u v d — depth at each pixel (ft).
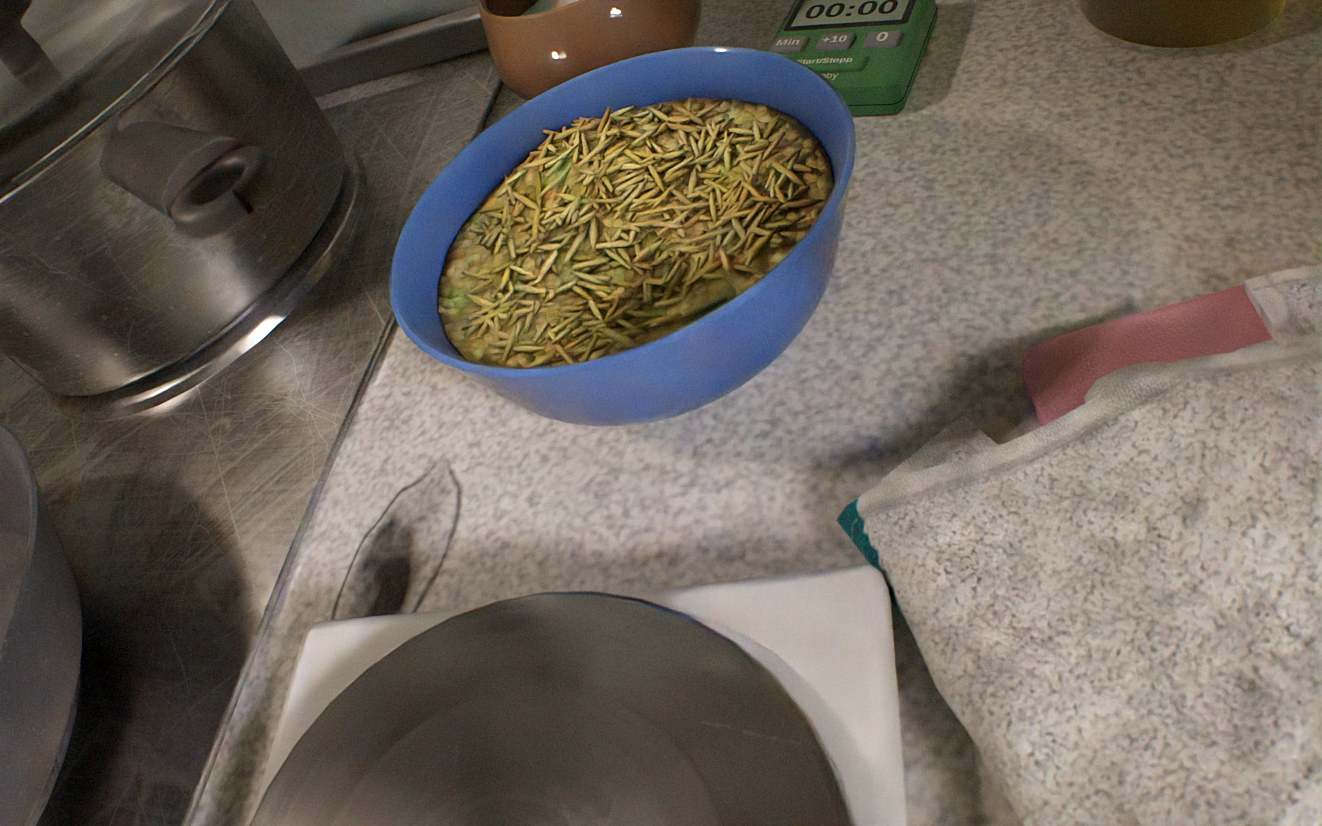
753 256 0.831
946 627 0.687
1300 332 0.737
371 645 0.865
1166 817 0.524
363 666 0.852
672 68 1.049
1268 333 0.788
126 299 1.222
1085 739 0.586
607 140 1.009
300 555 1.058
